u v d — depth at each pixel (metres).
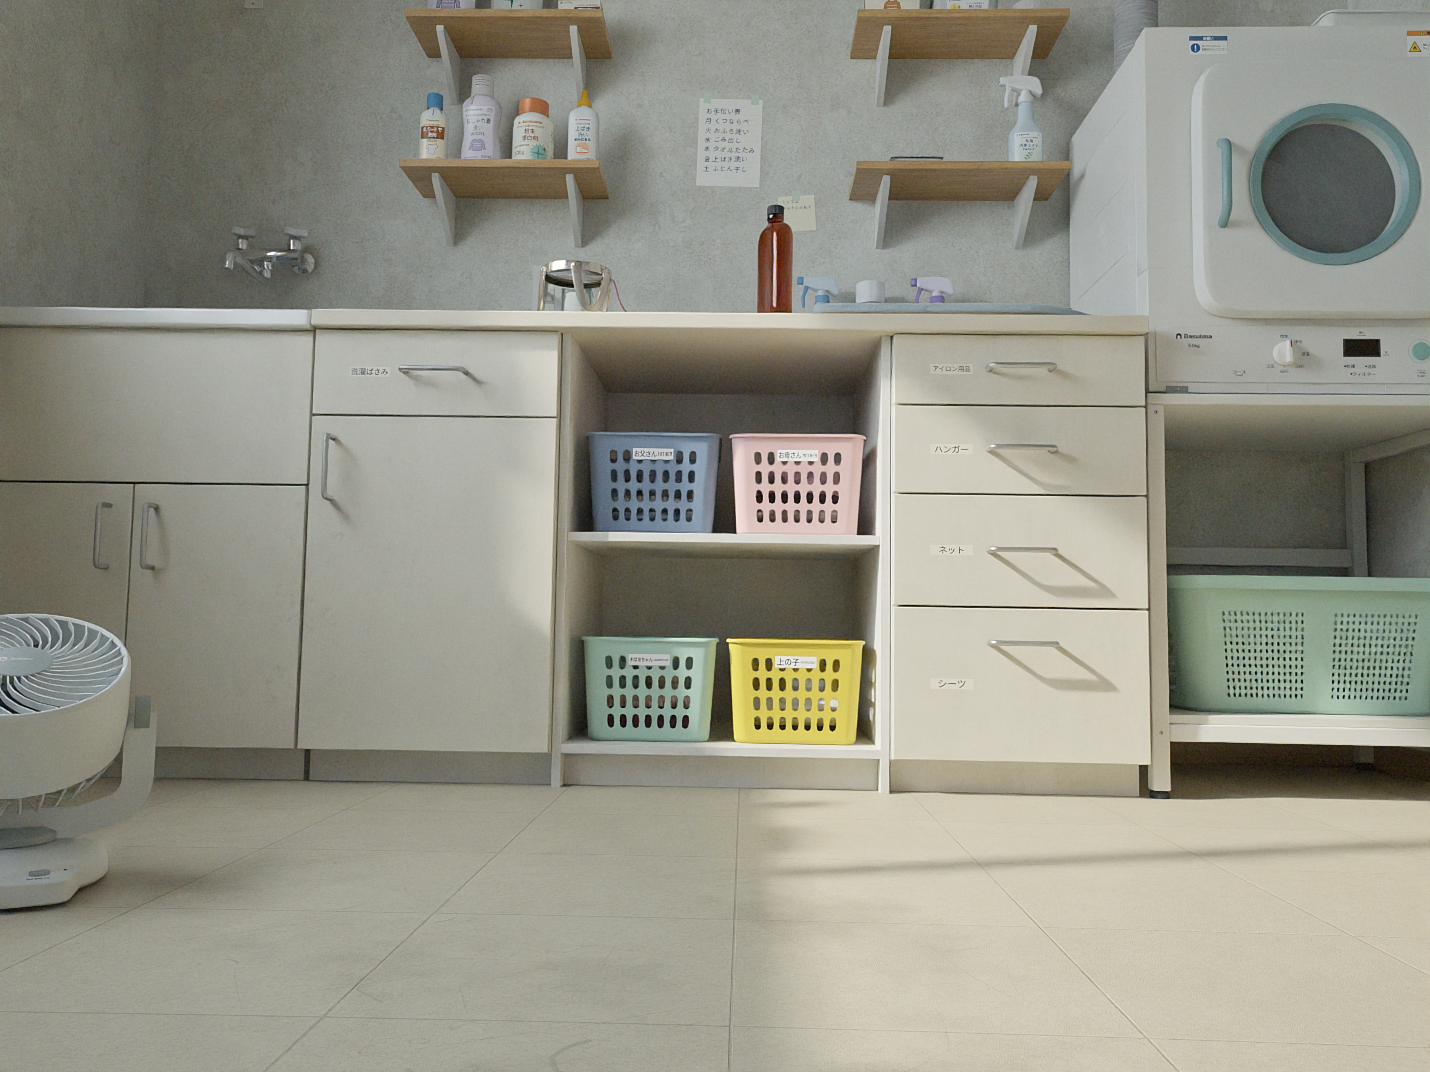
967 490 2.032
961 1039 0.827
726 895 1.248
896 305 2.063
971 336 2.054
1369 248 2.050
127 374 2.092
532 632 2.032
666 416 2.634
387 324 2.065
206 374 2.088
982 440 2.038
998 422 2.040
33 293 2.289
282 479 2.069
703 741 2.105
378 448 2.067
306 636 2.043
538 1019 0.854
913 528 2.029
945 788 2.048
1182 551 2.554
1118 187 2.273
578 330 2.076
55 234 2.359
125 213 2.619
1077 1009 0.897
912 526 2.029
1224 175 2.027
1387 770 2.455
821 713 2.083
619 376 2.461
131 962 0.984
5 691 1.239
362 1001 0.890
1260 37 2.133
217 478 2.072
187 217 2.714
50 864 1.193
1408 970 1.020
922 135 2.682
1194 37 2.136
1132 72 2.205
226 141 2.726
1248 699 2.100
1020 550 1.983
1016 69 2.657
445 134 2.604
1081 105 2.677
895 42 2.620
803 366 2.339
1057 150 2.670
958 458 2.037
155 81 2.743
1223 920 1.180
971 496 2.031
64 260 2.390
